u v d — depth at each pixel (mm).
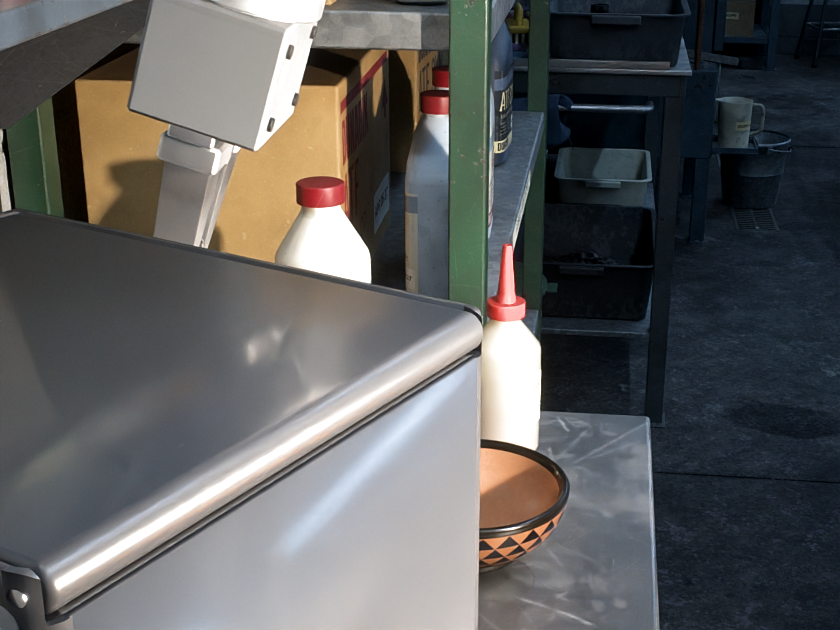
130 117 1328
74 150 1437
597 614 928
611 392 3507
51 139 1276
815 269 4462
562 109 2998
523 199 1855
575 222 3763
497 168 1965
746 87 7410
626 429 1207
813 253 4624
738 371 3644
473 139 1206
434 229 1311
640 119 4605
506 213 1745
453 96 1194
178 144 552
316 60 1429
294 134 1318
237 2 528
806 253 4623
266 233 1357
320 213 1115
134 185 1353
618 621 920
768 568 2695
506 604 939
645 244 3723
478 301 1262
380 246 1610
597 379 3587
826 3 7893
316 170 1329
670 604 2570
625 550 1009
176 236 581
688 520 2875
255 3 529
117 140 1338
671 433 3278
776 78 7666
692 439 3247
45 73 1137
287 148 1323
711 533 2824
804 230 4878
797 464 3125
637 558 998
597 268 3244
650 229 3600
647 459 1151
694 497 2972
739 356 3744
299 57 578
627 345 3817
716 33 4825
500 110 1941
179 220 576
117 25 1115
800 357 3740
